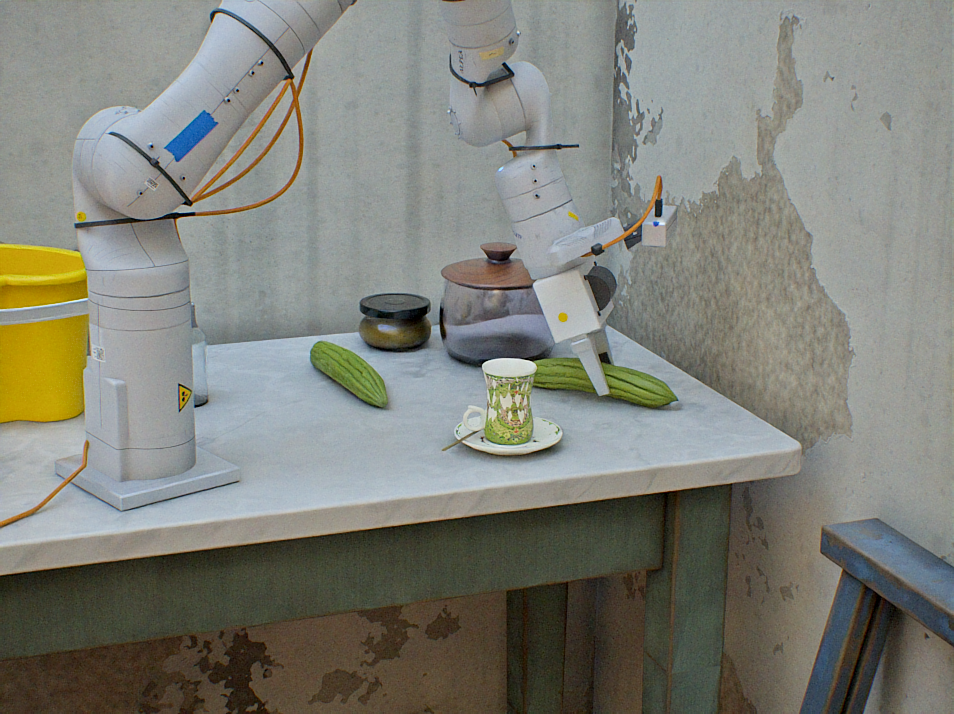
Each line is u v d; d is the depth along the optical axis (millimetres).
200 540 1582
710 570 1833
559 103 2219
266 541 1605
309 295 2172
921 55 1612
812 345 1839
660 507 1817
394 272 2203
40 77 1991
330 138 2128
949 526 1637
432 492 1652
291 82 1607
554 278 1861
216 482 1653
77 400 1843
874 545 1680
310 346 2109
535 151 1853
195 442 1676
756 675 2018
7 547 1522
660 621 1857
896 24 1644
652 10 2115
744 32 1913
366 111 2135
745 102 1925
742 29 1916
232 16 1565
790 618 1933
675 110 2083
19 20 1967
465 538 1748
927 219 1626
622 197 2242
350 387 1914
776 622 1963
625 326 2268
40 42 1981
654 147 2144
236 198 2108
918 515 1683
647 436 1809
